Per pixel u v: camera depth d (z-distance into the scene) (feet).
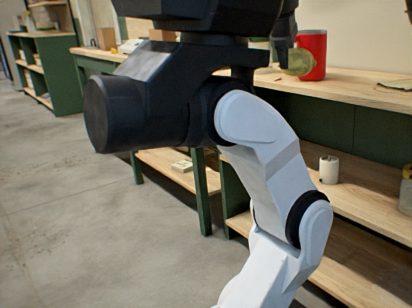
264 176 2.377
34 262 5.627
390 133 4.660
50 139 11.431
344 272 4.527
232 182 5.671
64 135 11.769
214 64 1.882
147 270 5.343
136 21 9.245
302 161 2.632
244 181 2.700
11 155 10.197
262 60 2.084
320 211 2.695
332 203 3.878
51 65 13.448
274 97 5.740
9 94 18.866
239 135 2.026
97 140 1.786
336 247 5.007
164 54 1.744
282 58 3.077
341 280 4.396
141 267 5.413
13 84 19.732
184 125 1.902
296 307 3.699
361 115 4.923
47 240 6.177
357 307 3.993
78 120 13.452
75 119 13.604
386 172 4.549
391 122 4.605
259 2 1.814
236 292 2.939
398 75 4.136
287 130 2.316
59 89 13.829
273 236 3.110
